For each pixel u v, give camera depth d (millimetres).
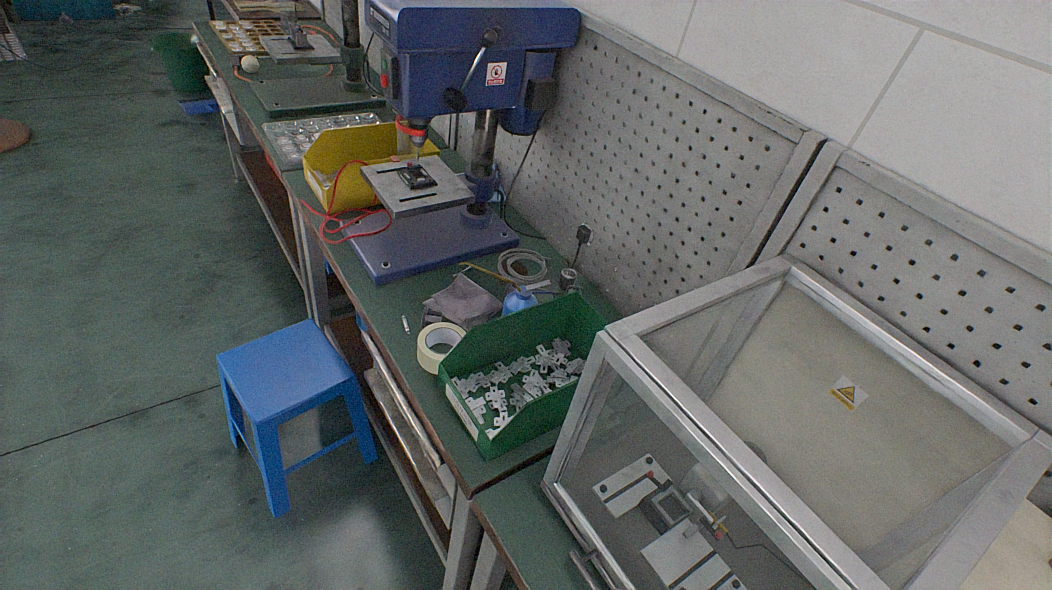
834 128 868
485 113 1304
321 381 1508
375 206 1579
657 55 1065
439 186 1345
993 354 747
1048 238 690
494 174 1445
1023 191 698
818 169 863
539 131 1471
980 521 576
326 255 1428
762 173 958
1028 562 640
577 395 787
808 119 898
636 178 1218
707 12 995
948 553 541
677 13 1048
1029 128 676
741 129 968
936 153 764
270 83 1989
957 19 704
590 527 884
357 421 1663
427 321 1238
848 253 873
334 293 2173
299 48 1848
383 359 1230
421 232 1462
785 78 910
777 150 923
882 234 822
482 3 1080
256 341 1575
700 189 1080
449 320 1281
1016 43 664
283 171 1643
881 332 804
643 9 1112
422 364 1156
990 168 719
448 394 1086
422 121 1211
